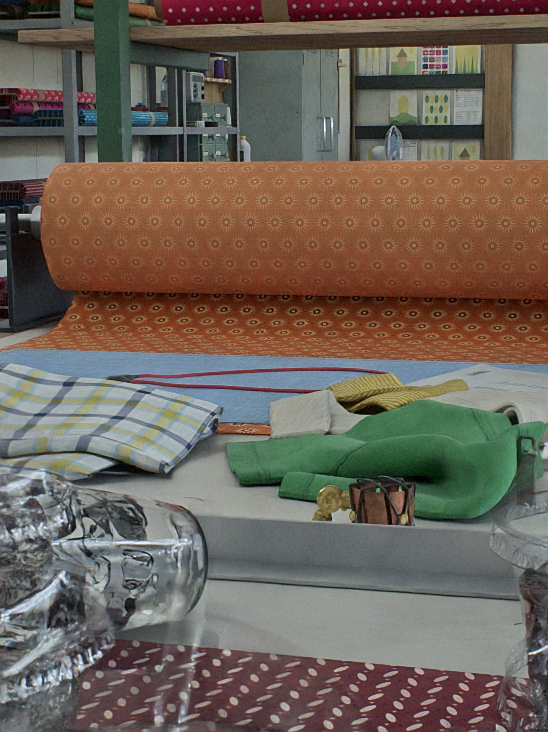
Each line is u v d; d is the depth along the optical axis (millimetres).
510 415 1180
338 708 644
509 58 11256
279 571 838
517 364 1583
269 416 1252
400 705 646
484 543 823
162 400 1206
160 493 1038
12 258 1908
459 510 949
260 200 1779
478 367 1550
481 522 952
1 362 1637
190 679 680
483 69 11366
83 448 1084
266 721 630
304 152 8411
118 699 657
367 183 1755
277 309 1875
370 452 1038
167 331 1860
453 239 1720
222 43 2309
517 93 11344
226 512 984
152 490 1047
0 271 5787
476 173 1732
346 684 672
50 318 2003
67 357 1669
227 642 732
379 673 685
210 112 7385
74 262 1860
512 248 1706
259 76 8365
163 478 1083
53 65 6210
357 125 11682
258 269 1802
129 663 701
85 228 1835
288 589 816
